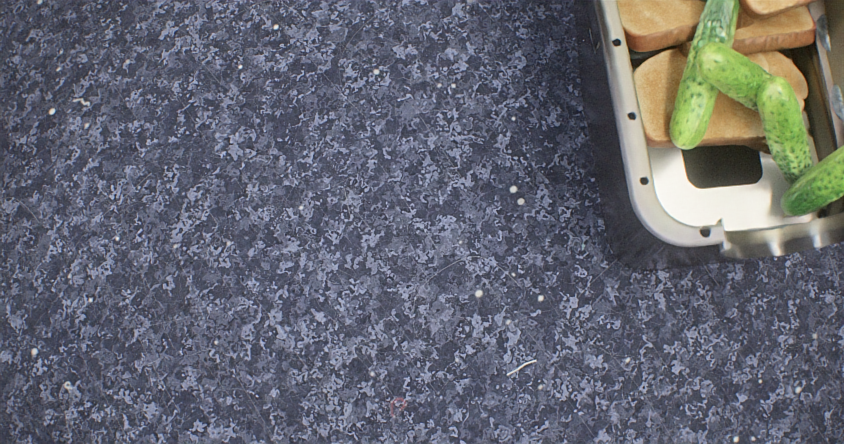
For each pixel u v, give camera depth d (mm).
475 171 675
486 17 709
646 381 629
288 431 628
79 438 629
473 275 654
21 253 669
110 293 658
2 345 649
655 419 622
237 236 667
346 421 628
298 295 654
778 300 641
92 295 658
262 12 717
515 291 650
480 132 683
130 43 714
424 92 693
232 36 712
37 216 676
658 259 588
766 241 509
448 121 686
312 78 699
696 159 671
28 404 636
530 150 678
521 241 659
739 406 622
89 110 699
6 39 721
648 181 471
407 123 687
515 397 630
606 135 573
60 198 680
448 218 666
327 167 679
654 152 563
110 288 659
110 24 720
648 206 457
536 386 631
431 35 706
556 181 671
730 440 615
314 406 632
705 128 513
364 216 668
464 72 697
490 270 654
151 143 689
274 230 667
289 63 704
